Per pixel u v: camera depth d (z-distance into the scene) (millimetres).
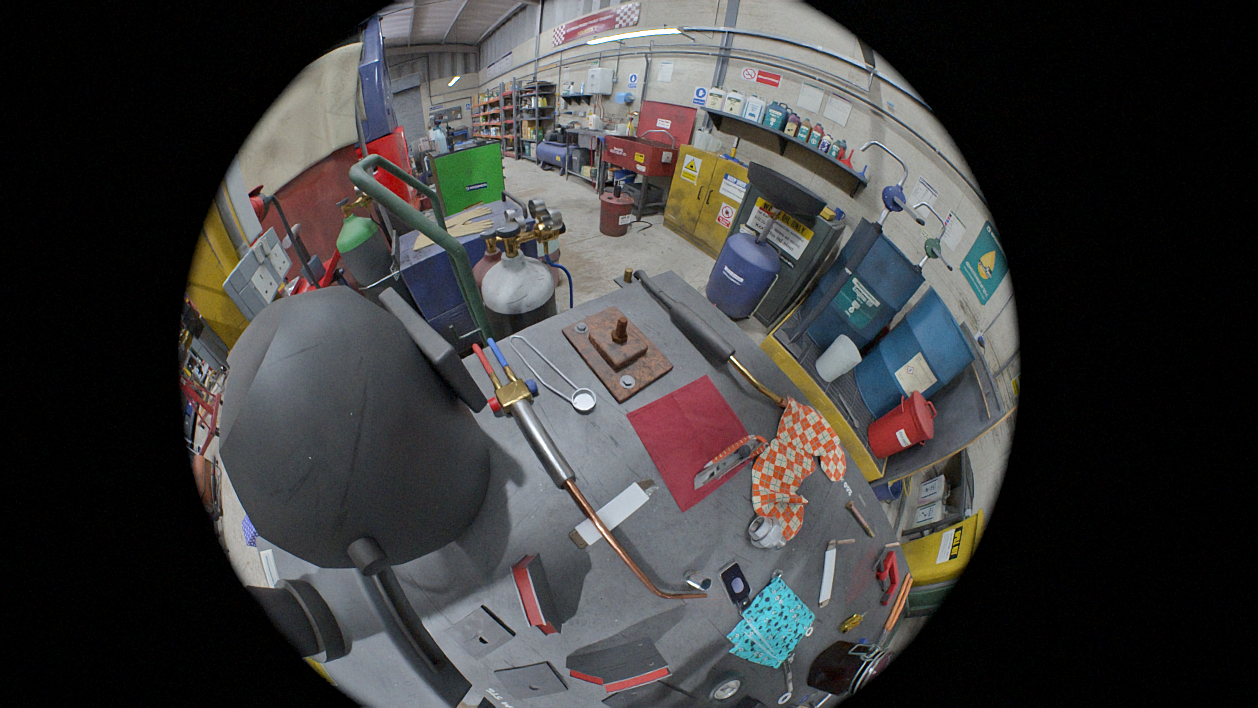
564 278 1861
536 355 421
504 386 354
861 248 685
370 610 157
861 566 201
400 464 112
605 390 395
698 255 2271
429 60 2606
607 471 326
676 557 261
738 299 1462
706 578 204
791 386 430
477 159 1198
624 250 2164
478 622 181
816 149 941
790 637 151
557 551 260
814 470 327
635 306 507
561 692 128
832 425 1090
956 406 411
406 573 201
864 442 943
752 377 380
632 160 2104
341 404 81
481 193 1419
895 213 775
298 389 62
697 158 1718
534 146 3820
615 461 334
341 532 68
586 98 2458
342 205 480
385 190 223
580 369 413
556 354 425
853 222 1167
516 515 280
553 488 306
